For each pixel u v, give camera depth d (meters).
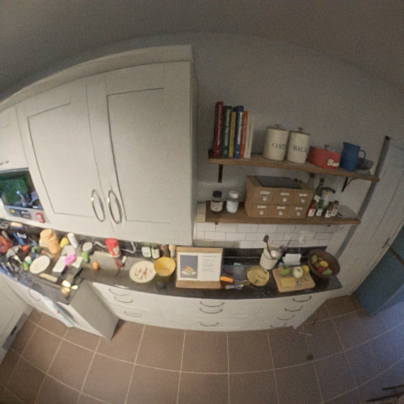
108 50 0.635
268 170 0.945
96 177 0.631
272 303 1.048
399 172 0.791
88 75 0.431
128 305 1.200
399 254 1.061
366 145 0.786
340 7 0.212
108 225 0.754
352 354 0.941
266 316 1.167
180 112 0.502
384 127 0.698
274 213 0.873
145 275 1.092
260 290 0.998
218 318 1.187
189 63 0.421
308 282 0.992
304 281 1.005
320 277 1.036
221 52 0.647
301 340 1.254
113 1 0.294
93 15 0.341
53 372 0.780
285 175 0.951
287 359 1.107
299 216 0.874
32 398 0.443
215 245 1.240
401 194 0.879
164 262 1.186
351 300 1.537
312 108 0.740
